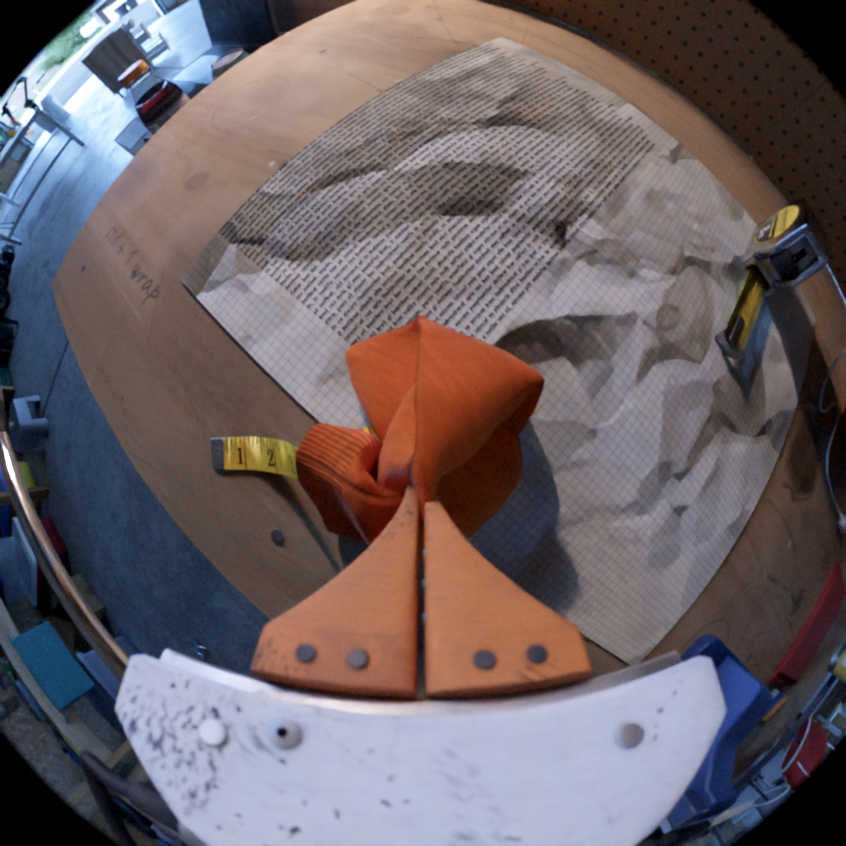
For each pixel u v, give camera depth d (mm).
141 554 1102
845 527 141
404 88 170
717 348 161
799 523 157
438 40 172
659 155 163
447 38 172
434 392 113
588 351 165
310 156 171
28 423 983
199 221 175
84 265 179
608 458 164
